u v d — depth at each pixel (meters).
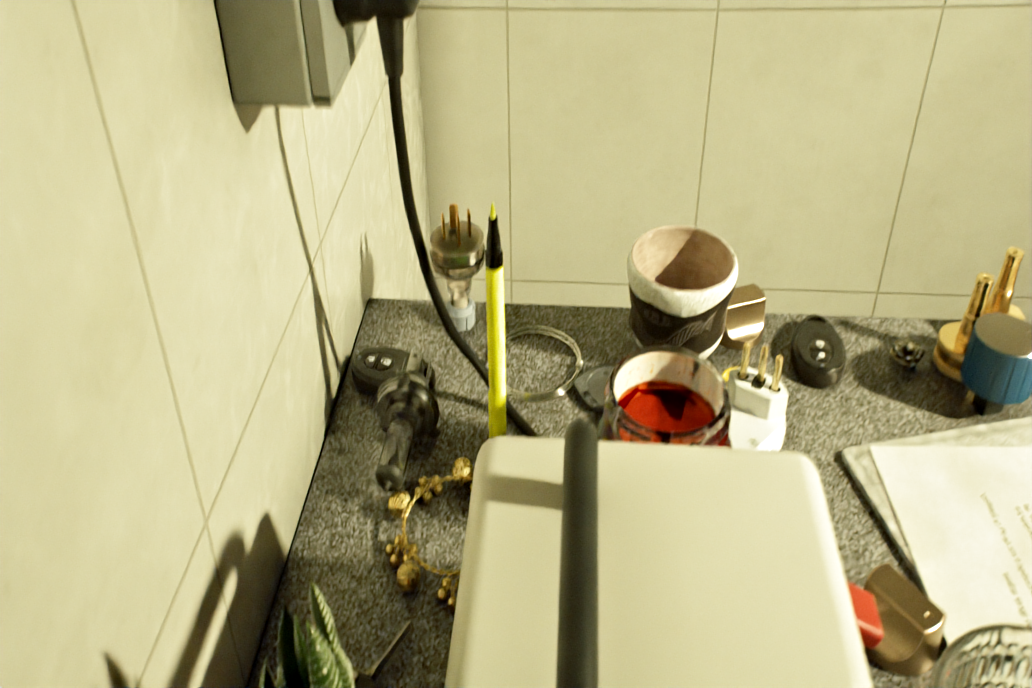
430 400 0.560
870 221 0.927
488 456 0.406
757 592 0.349
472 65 0.883
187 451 0.381
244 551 0.451
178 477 0.374
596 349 0.644
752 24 0.840
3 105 0.258
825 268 0.958
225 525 0.425
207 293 0.397
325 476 0.560
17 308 0.266
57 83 0.283
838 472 0.554
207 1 0.391
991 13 0.820
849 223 0.930
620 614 0.343
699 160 0.910
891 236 0.933
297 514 0.534
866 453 0.559
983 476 0.543
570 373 0.625
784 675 0.324
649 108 0.888
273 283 0.481
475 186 0.946
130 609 0.338
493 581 0.355
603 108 0.892
